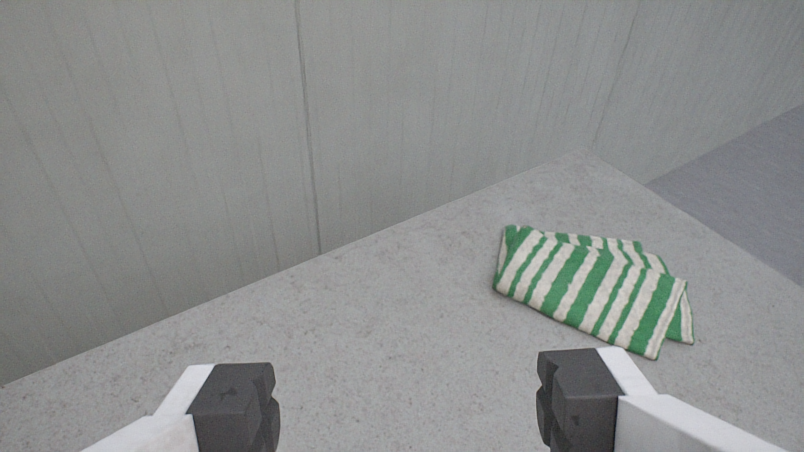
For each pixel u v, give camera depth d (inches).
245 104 40.88
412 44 46.89
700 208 90.93
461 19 48.50
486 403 24.95
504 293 29.40
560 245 30.73
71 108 33.99
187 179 41.69
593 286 28.85
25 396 24.19
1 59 30.42
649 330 27.70
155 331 27.11
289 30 39.49
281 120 43.57
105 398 24.29
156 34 34.38
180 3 34.15
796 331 28.98
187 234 44.66
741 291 31.00
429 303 29.28
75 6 31.00
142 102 36.33
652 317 28.00
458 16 48.09
